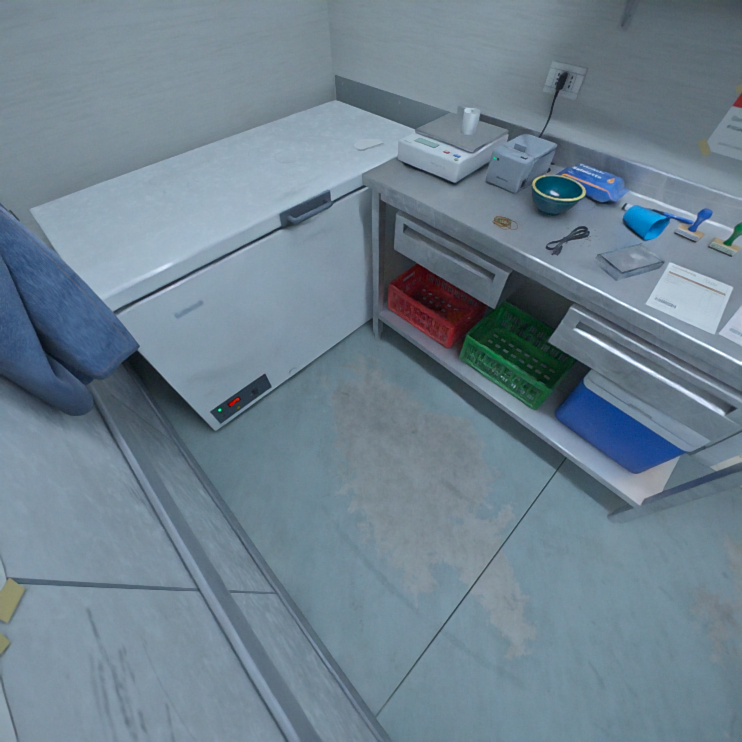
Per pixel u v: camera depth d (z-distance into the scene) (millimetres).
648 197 1051
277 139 1416
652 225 943
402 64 1409
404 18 1294
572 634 1146
